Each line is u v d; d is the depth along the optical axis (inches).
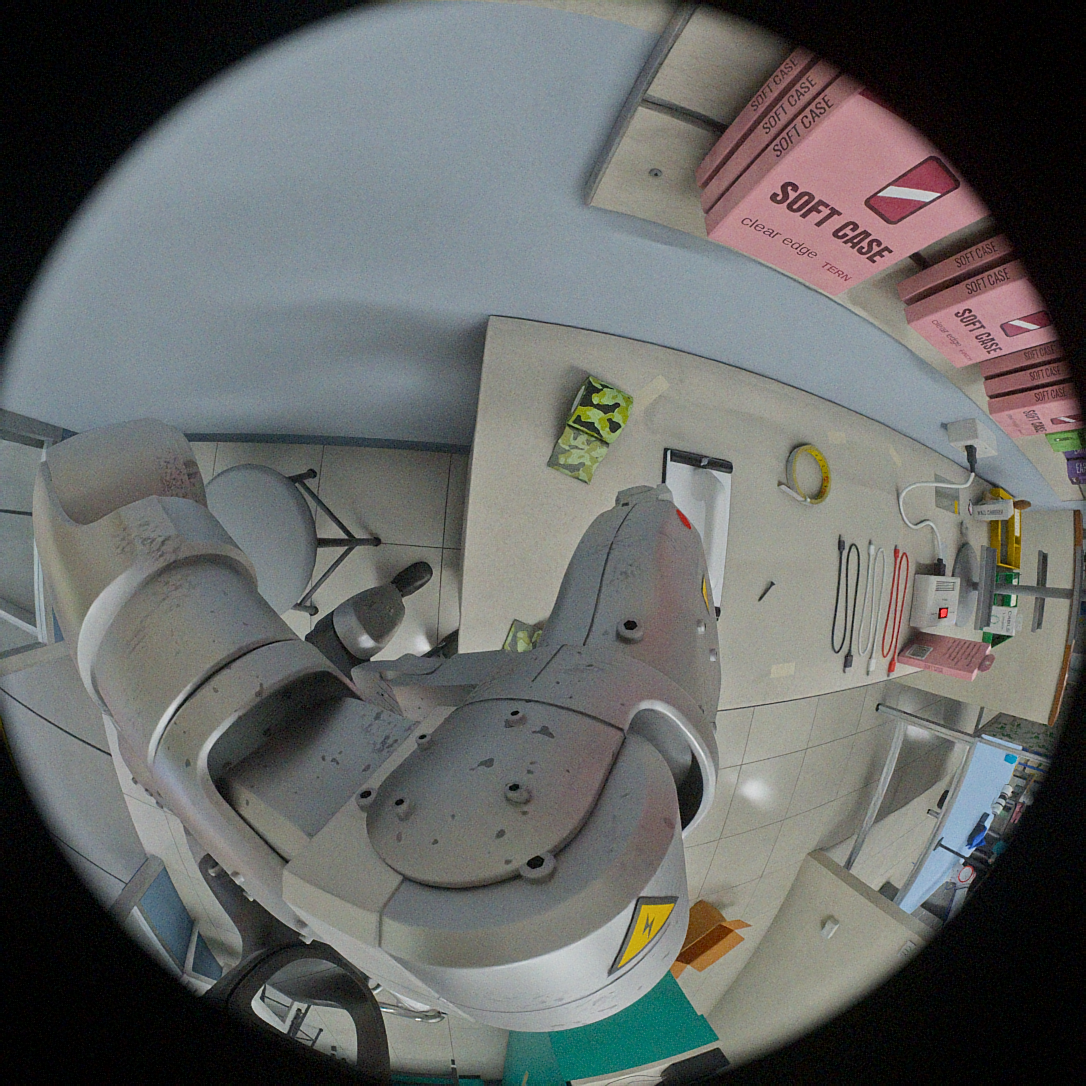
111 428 3.85
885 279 8.77
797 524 20.55
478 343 21.09
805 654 20.81
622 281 14.33
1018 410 7.84
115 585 2.44
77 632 2.18
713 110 5.17
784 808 61.99
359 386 28.02
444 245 12.66
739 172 5.33
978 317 5.94
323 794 2.45
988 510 23.45
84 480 3.15
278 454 47.61
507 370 17.82
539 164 8.59
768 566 20.18
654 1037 26.61
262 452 47.19
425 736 2.56
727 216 6.01
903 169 2.90
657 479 19.02
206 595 3.08
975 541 25.50
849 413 21.51
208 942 41.50
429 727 3.19
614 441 18.66
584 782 2.07
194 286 12.57
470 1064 51.05
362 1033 4.07
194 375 22.97
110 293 10.45
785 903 63.21
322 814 2.27
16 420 20.00
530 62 4.95
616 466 18.68
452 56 4.67
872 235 4.92
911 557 22.86
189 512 3.51
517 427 17.92
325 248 12.14
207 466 45.68
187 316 14.96
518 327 17.89
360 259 13.16
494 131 7.33
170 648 2.57
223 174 6.88
